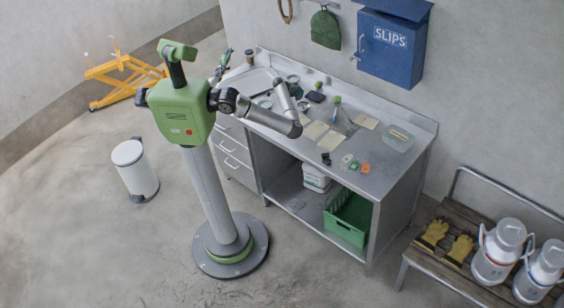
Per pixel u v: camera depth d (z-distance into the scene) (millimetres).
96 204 3108
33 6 3095
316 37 2231
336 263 2537
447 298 2240
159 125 1893
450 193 2194
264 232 2719
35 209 3121
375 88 2233
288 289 2439
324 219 2463
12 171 3529
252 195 3028
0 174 3500
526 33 1385
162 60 4593
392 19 1740
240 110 1814
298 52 2528
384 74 1940
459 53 1701
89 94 4039
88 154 3576
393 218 2233
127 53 4188
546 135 1563
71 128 3914
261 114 1855
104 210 3054
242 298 2422
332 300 2350
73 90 3864
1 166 3482
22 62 3262
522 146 1703
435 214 2194
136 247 2771
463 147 1998
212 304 2406
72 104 3923
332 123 2228
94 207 3086
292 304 2360
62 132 3885
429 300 2253
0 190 3342
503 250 1655
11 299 2439
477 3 1484
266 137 2228
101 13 3721
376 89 2232
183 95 1761
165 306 2413
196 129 1856
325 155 2031
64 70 3681
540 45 1362
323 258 2576
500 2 1398
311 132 2191
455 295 2244
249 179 2775
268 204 2951
